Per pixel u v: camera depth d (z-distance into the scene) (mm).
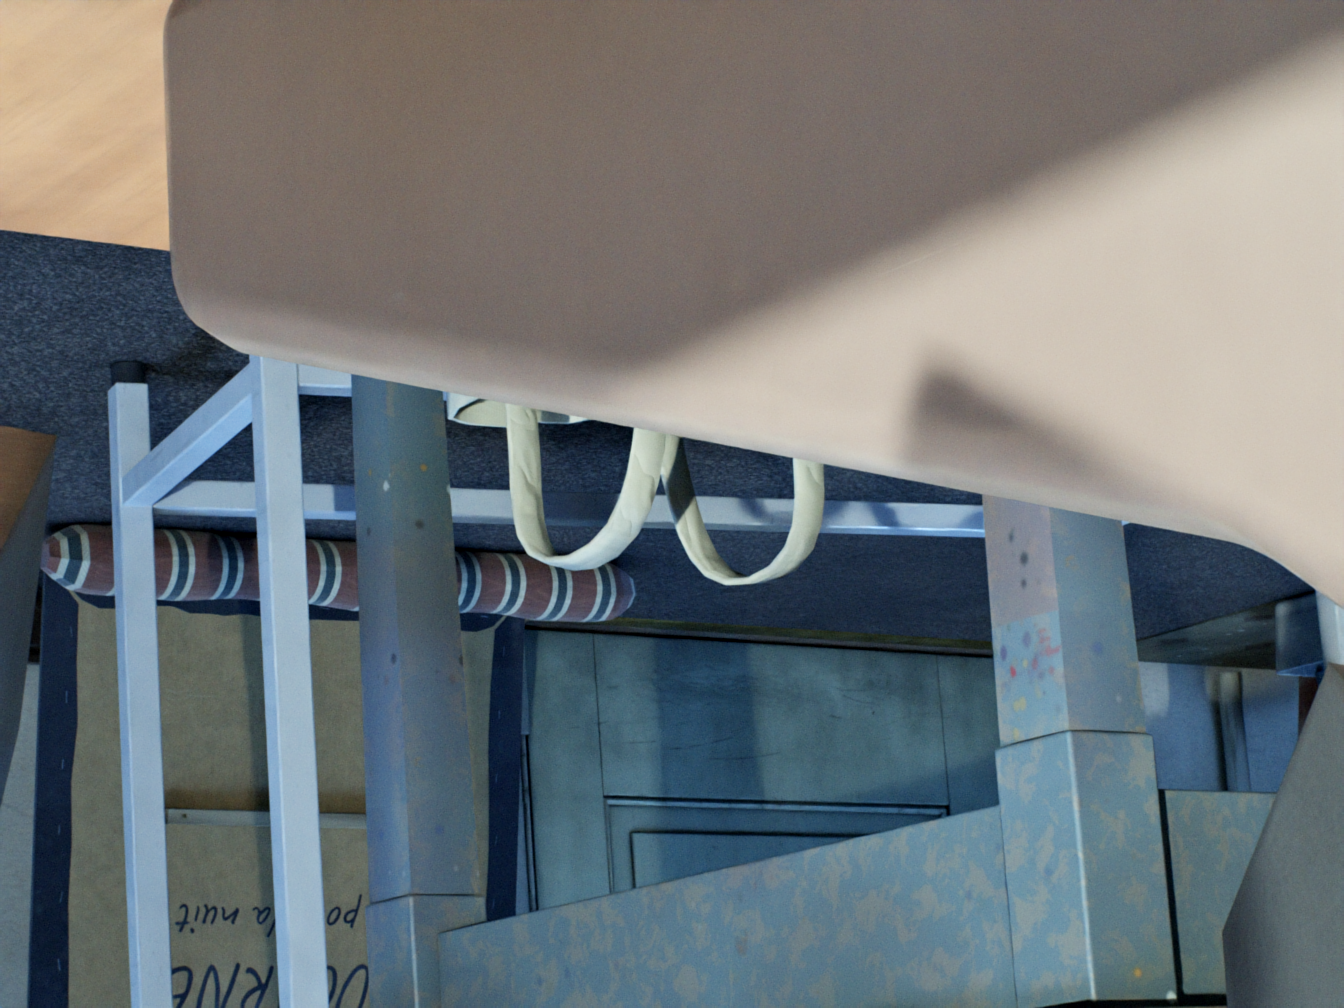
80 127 270
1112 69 153
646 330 179
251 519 3709
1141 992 1678
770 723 4563
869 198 165
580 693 4396
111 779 3872
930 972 1787
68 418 3243
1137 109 151
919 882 1799
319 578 3788
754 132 173
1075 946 1672
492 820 4161
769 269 171
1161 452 149
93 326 2949
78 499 3564
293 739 2604
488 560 3921
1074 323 153
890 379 163
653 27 180
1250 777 5058
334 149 205
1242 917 99
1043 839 1696
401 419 2257
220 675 3959
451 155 195
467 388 197
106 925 3860
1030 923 1699
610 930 2025
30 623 94
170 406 3226
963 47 161
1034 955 1695
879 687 4684
